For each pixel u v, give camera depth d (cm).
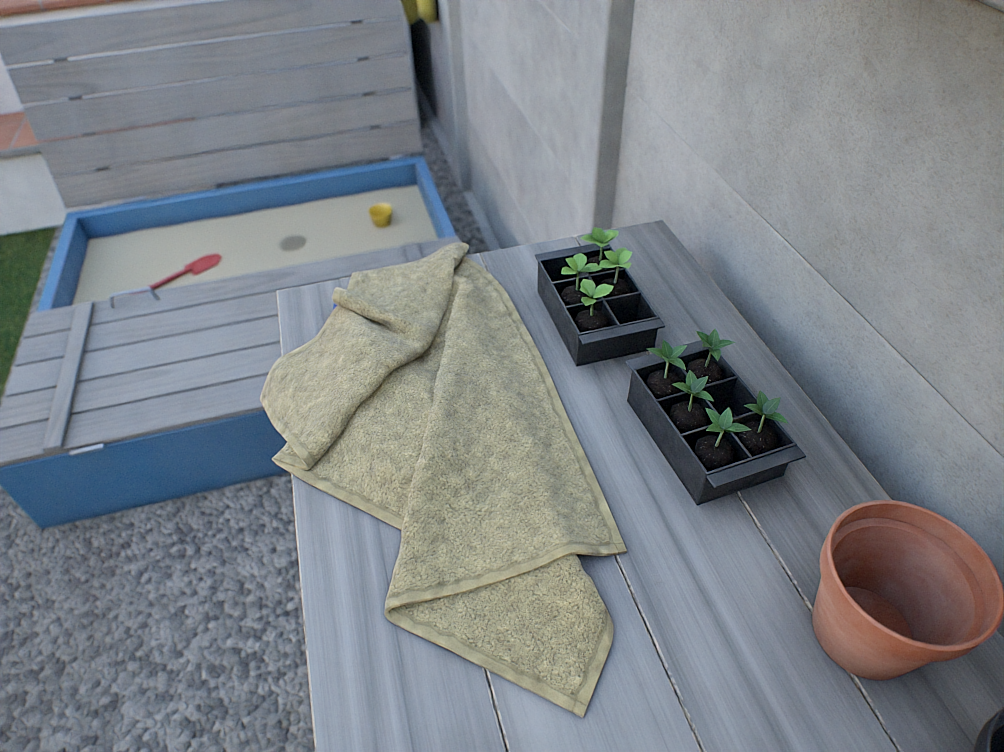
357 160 239.3
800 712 52.3
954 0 55.0
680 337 82.5
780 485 67.1
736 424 62.0
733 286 97.7
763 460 63.2
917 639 54.8
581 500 65.8
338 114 230.3
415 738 51.6
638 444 71.1
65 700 137.0
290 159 233.3
